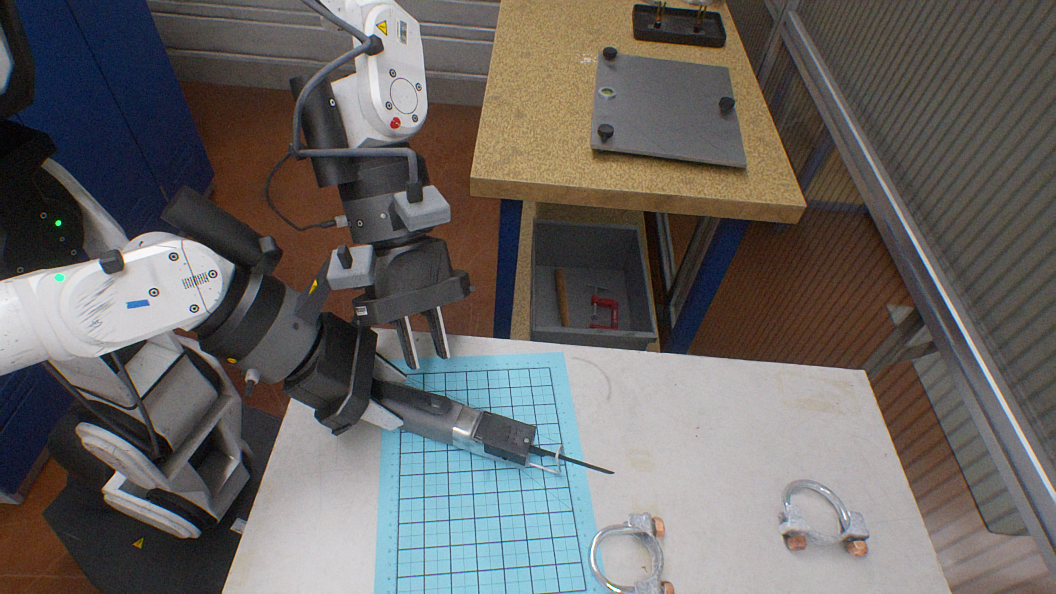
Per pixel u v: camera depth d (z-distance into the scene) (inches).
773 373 29.19
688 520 24.18
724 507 24.62
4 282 16.74
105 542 47.65
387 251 22.29
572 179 38.28
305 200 85.63
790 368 29.44
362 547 22.78
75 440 45.61
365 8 19.79
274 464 24.74
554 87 45.53
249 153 91.98
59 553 53.13
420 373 27.93
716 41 50.68
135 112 65.93
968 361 24.85
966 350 25.01
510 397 27.35
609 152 40.42
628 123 40.79
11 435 52.92
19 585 51.29
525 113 42.97
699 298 48.00
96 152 60.43
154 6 94.50
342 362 22.57
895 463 26.37
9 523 54.55
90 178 59.90
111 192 63.17
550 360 28.83
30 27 51.20
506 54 48.46
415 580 22.03
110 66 61.37
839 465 26.15
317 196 86.34
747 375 29.02
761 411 27.73
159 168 71.19
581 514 23.99
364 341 24.00
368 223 21.65
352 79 20.82
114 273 16.70
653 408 27.51
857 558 23.56
